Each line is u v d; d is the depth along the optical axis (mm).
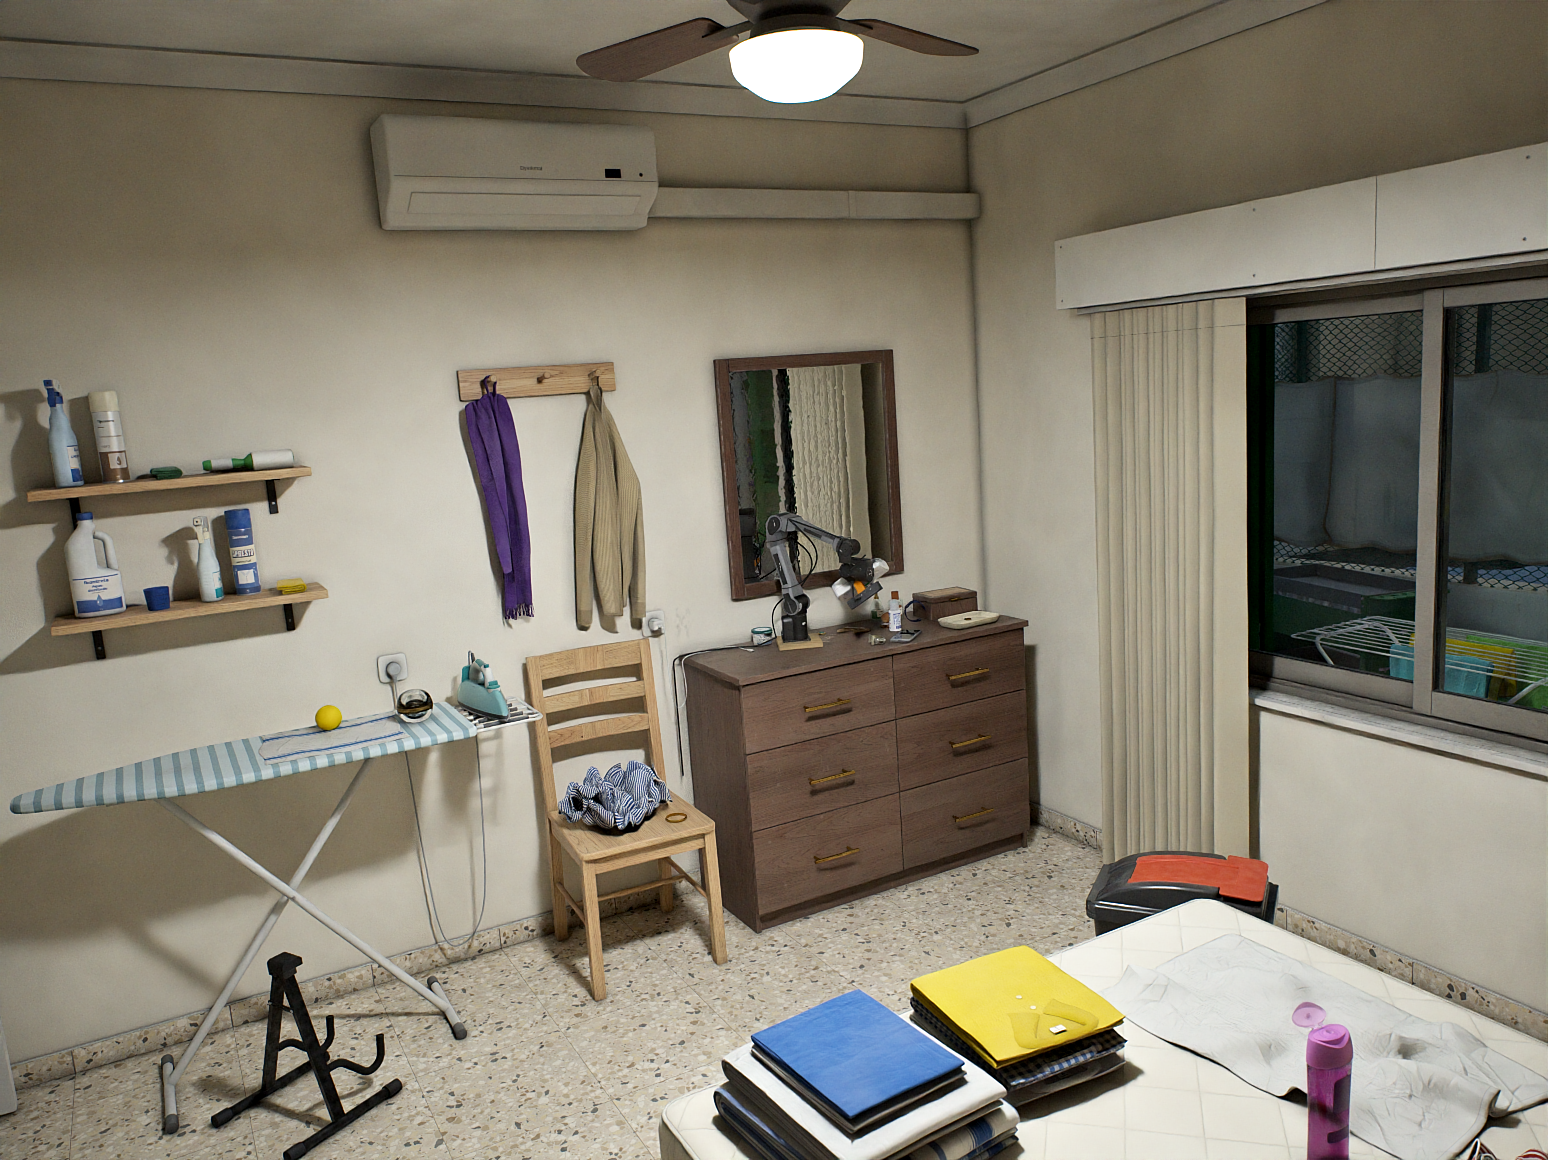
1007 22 3275
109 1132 2948
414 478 3496
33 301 2982
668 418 3873
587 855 3347
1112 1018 1942
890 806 3948
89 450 3080
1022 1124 1836
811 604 4232
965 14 3175
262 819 3400
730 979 3495
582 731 3758
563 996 3463
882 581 4373
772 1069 1835
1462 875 3047
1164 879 2822
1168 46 3468
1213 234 3234
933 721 3996
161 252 3107
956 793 4083
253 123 3177
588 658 3768
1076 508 4102
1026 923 3717
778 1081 1803
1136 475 3650
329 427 3363
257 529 3302
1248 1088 1887
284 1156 2777
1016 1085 1859
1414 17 2839
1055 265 3784
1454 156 2803
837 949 3633
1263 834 3592
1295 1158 1717
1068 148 3891
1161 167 3568
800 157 3997
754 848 3704
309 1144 2810
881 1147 1637
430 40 3080
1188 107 3450
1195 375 3419
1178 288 3366
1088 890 3919
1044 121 3969
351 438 3396
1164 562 3618
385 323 3404
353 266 3343
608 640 3862
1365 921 3321
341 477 3395
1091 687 4165
